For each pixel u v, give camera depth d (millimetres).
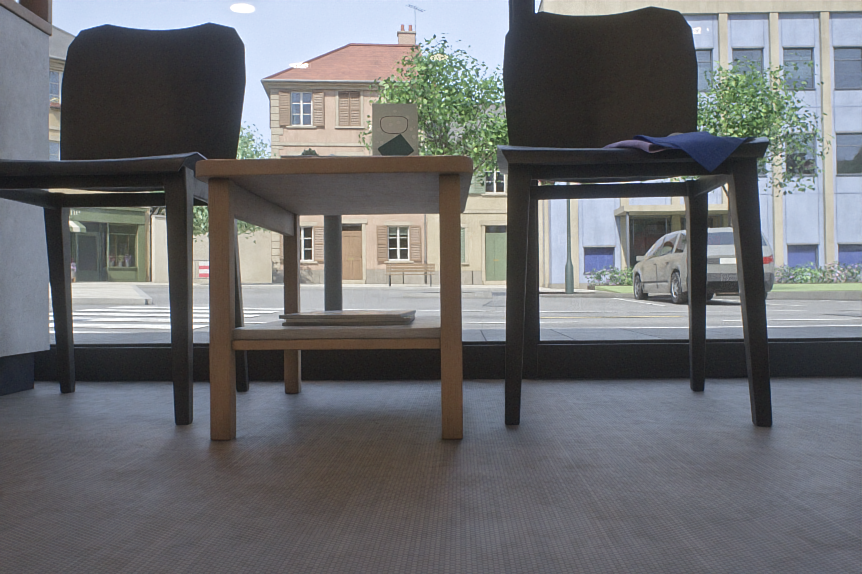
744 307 1183
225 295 1099
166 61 1709
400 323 1205
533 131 1615
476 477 866
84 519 714
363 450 1021
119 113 1678
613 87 1632
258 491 813
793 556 594
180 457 986
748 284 1173
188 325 1248
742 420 1213
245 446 1054
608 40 1654
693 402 1414
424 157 1073
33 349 1683
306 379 1855
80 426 1223
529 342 1831
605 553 609
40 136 1720
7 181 1281
